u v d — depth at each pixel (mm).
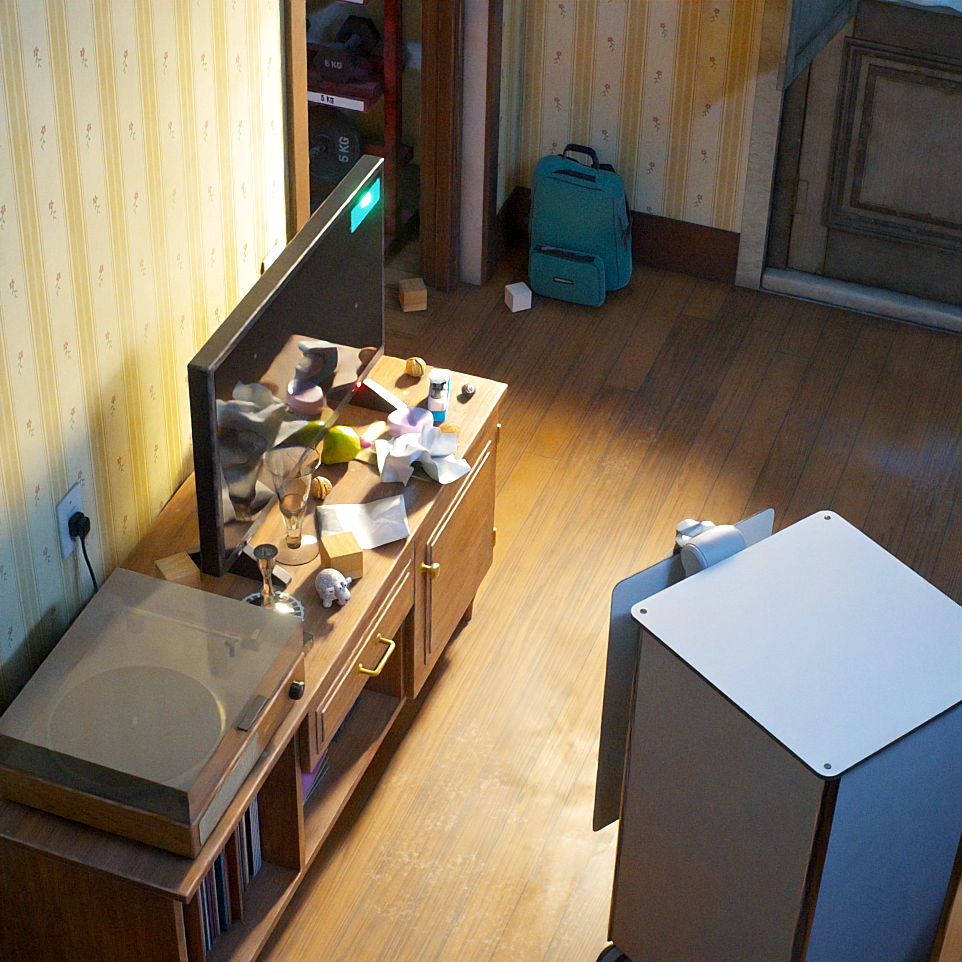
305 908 3986
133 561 3831
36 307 3360
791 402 5276
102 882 3301
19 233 3251
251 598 3759
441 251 5547
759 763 3230
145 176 3618
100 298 3567
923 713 3177
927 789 3326
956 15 5069
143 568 3817
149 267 3719
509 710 4414
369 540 3888
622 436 5152
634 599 3491
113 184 3512
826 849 3204
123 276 3630
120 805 3255
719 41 5286
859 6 5146
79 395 3578
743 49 5275
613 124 5532
